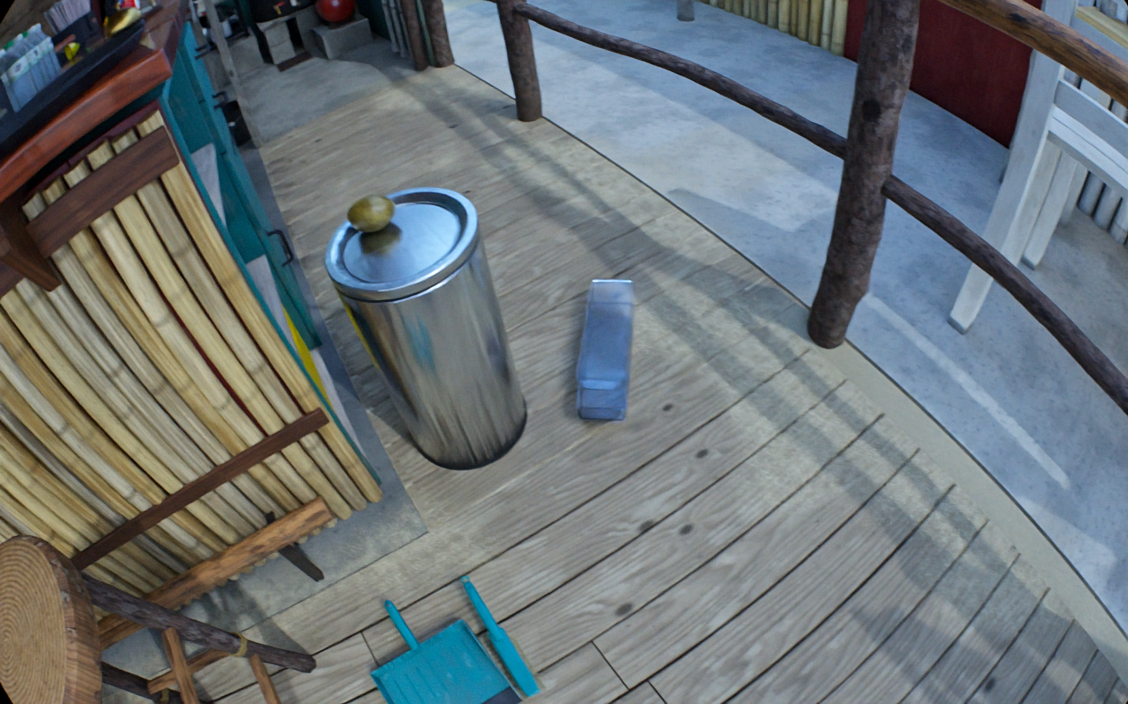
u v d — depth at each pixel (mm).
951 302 1622
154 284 763
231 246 839
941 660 970
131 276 695
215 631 812
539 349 1660
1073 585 979
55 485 773
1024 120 1009
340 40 3526
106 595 574
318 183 2406
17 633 387
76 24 1102
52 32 1508
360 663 1127
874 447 1347
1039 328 1511
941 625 1025
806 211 1951
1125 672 755
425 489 1409
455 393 1215
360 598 1232
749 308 1683
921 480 1267
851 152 1131
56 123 413
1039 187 1322
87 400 743
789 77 2681
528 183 2187
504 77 2882
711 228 1925
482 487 1401
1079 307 1544
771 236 1877
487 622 1117
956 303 1506
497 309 1225
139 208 657
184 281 780
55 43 1084
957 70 2254
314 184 2406
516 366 1630
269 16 3581
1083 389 1334
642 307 1723
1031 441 1268
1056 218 1482
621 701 1046
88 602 470
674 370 1568
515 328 1724
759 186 2061
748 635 1104
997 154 2189
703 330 1646
